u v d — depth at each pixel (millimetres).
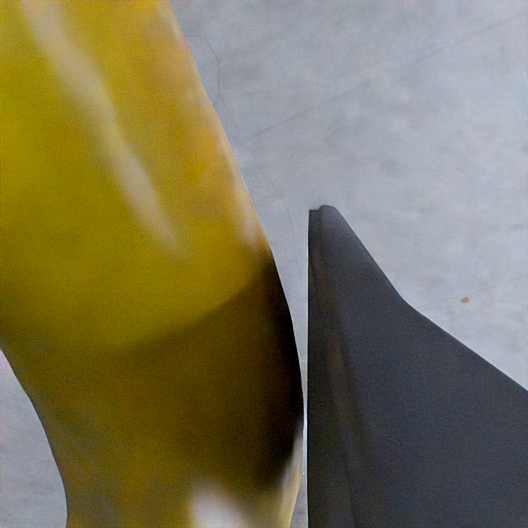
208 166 83
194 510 92
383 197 171
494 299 183
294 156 168
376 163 166
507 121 157
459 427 58
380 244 178
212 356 85
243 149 168
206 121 84
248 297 87
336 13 149
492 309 185
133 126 76
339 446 58
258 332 88
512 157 162
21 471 241
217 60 157
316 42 153
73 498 98
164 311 82
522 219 170
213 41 155
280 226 178
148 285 80
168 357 83
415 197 170
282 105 161
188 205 81
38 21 70
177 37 82
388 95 157
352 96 158
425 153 164
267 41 154
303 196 173
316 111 161
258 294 89
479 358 67
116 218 77
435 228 174
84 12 72
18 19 69
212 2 151
